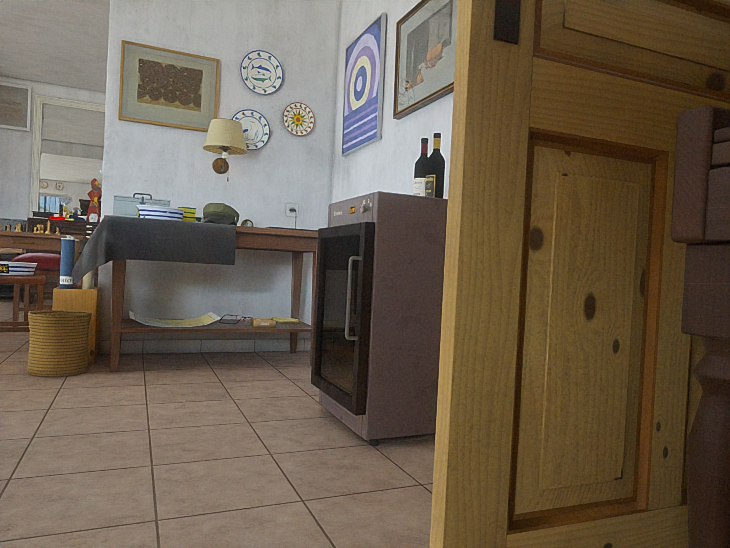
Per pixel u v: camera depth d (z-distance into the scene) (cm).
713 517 62.1
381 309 173.0
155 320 306.4
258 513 124.9
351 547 111.9
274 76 349.4
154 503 127.3
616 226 81.8
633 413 85.4
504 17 72.4
